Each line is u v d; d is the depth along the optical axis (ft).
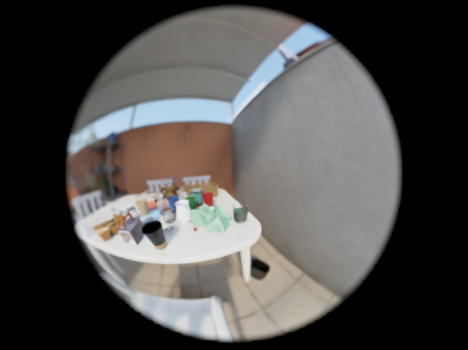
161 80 2.212
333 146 0.941
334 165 0.972
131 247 0.374
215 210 1.412
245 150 4.148
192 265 1.733
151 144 3.753
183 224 1.155
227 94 4.963
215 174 5.617
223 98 5.421
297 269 1.254
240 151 4.649
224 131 5.554
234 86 4.133
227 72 2.833
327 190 1.119
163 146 4.118
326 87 0.605
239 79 3.490
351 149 0.608
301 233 1.571
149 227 0.636
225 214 1.317
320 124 1.085
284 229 2.137
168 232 0.907
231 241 0.901
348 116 0.487
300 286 0.660
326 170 1.141
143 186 3.720
